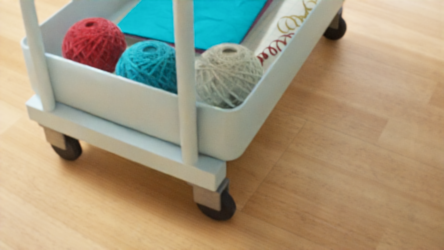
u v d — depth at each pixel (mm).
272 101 699
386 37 1007
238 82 668
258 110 659
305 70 930
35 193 728
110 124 697
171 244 673
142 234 684
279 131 822
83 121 700
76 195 728
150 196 729
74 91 694
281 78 706
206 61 674
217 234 685
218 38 790
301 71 928
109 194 731
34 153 784
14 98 874
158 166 673
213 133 627
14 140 803
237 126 618
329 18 848
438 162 774
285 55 693
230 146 633
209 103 687
